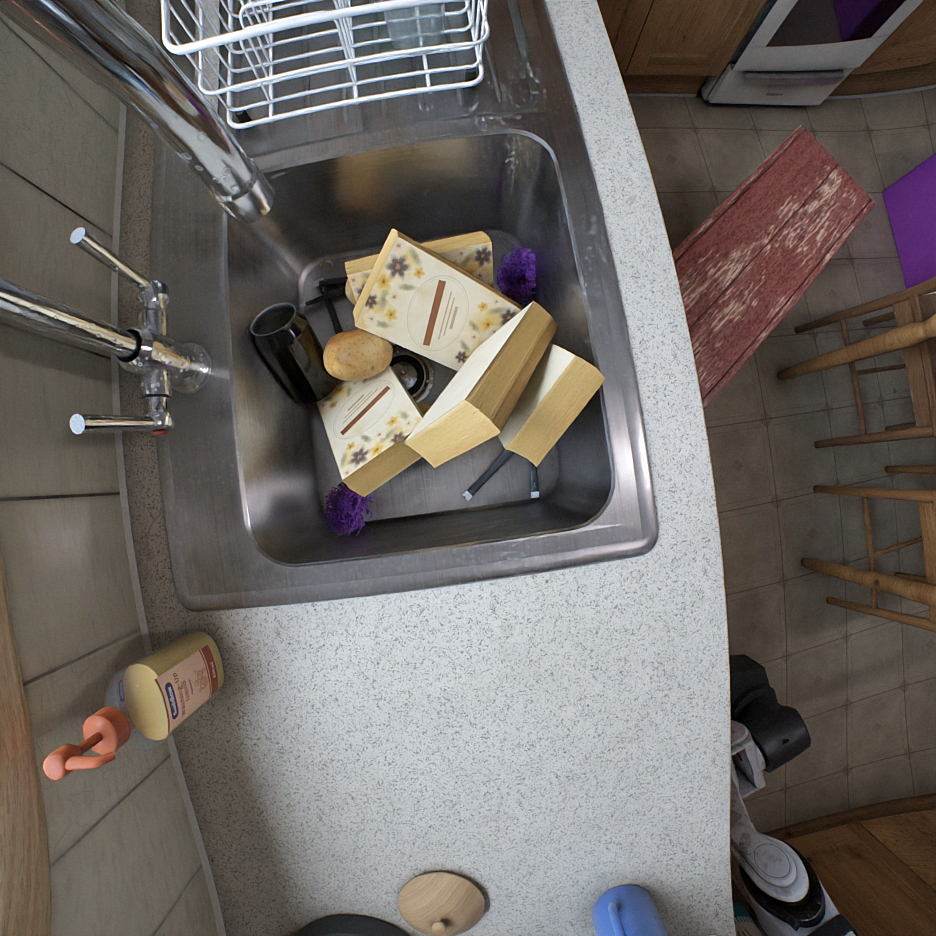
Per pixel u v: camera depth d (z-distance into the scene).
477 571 0.366
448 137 0.386
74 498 0.314
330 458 0.545
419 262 0.399
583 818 0.359
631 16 0.968
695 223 1.308
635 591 0.368
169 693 0.285
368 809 0.361
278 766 0.363
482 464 0.543
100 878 0.260
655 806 0.359
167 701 0.280
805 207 0.876
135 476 0.375
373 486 0.434
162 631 0.369
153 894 0.296
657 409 0.374
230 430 0.374
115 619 0.336
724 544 1.267
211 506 0.371
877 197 1.311
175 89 0.105
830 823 1.190
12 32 0.285
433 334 0.460
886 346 0.850
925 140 1.319
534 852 0.358
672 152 1.319
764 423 1.281
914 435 0.897
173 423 0.328
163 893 0.305
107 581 0.336
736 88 1.205
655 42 1.052
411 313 0.435
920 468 1.127
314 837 0.360
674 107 1.327
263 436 0.421
